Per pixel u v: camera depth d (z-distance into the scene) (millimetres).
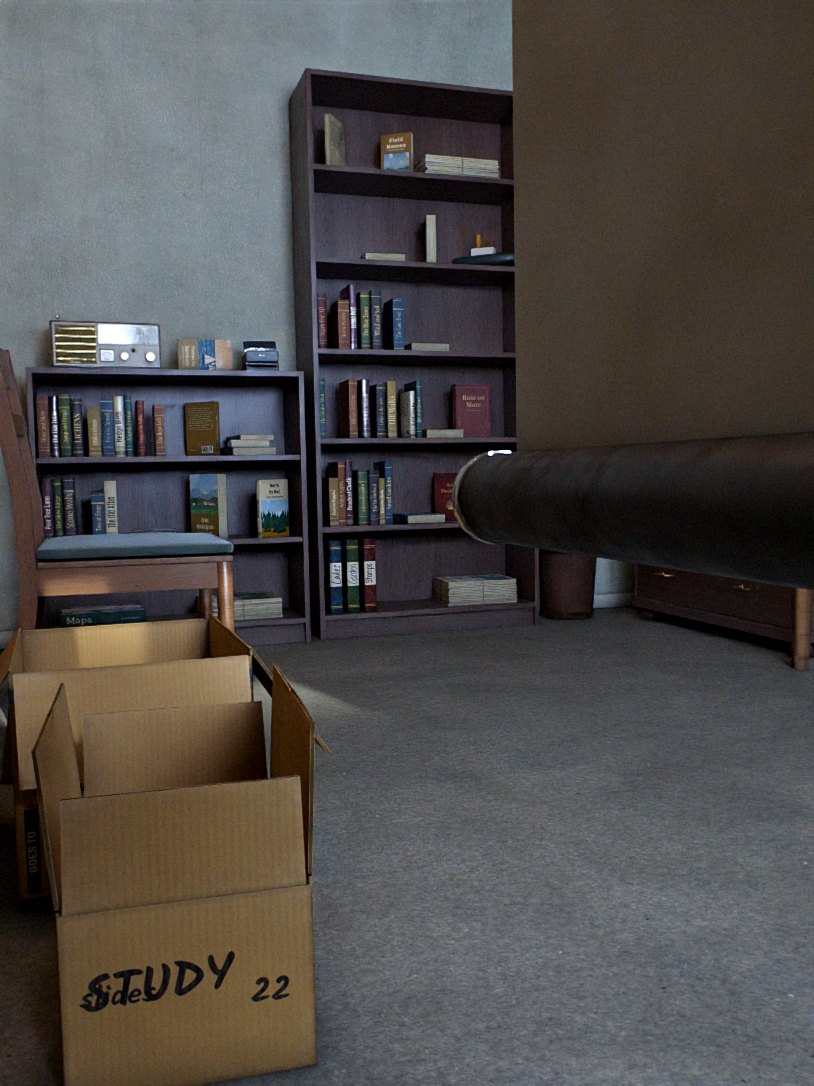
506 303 3868
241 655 1408
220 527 3375
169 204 3517
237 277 3609
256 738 1253
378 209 3724
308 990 960
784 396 405
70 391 3426
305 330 3505
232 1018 942
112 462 3226
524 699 2516
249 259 3618
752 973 1130
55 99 3376
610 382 541
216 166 3559
